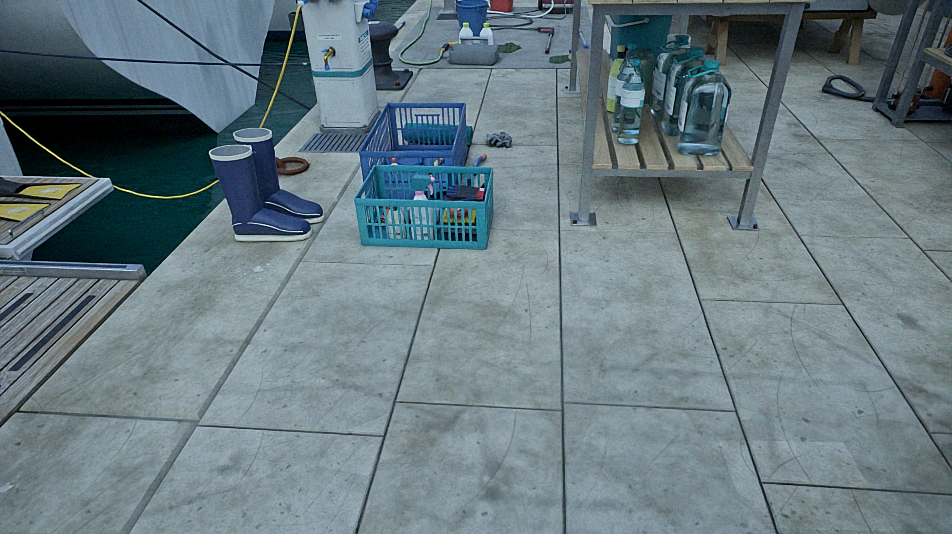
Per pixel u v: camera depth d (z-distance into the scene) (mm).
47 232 3127
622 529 1319
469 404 1637
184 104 5296
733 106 3530
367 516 1359
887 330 1848
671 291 2037
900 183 2662
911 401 1608
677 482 1415
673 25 5269
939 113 3272
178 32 5179
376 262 2228
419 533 1322
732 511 1350
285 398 1666
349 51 3072
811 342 1810
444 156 2443
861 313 1919
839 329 1857
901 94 3222
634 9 1998
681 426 1554
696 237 2324
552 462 1469
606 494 1392
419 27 5404
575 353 1791
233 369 1767
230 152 2257
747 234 2334
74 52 4210
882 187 2634
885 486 1395
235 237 2367
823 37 4798
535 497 1390
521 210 2536
